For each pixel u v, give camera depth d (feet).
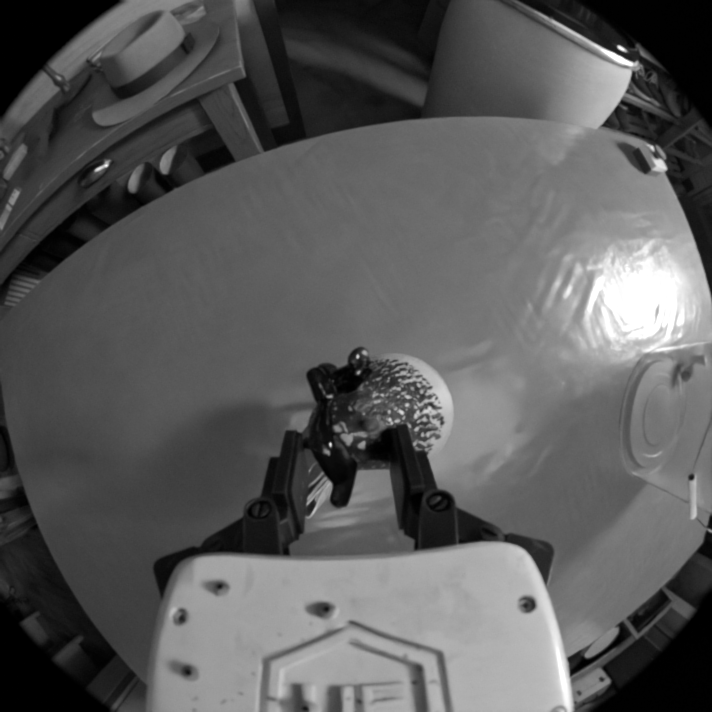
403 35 3.839
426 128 1.390
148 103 0.974
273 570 0.211
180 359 1.385
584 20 0.587
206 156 3.456
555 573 1.303
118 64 0.703
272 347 1.375
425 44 3.752
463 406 1.349
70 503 1.385
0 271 1.393
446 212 1.374
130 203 2.836
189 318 1.389
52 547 1.382
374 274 1.373
